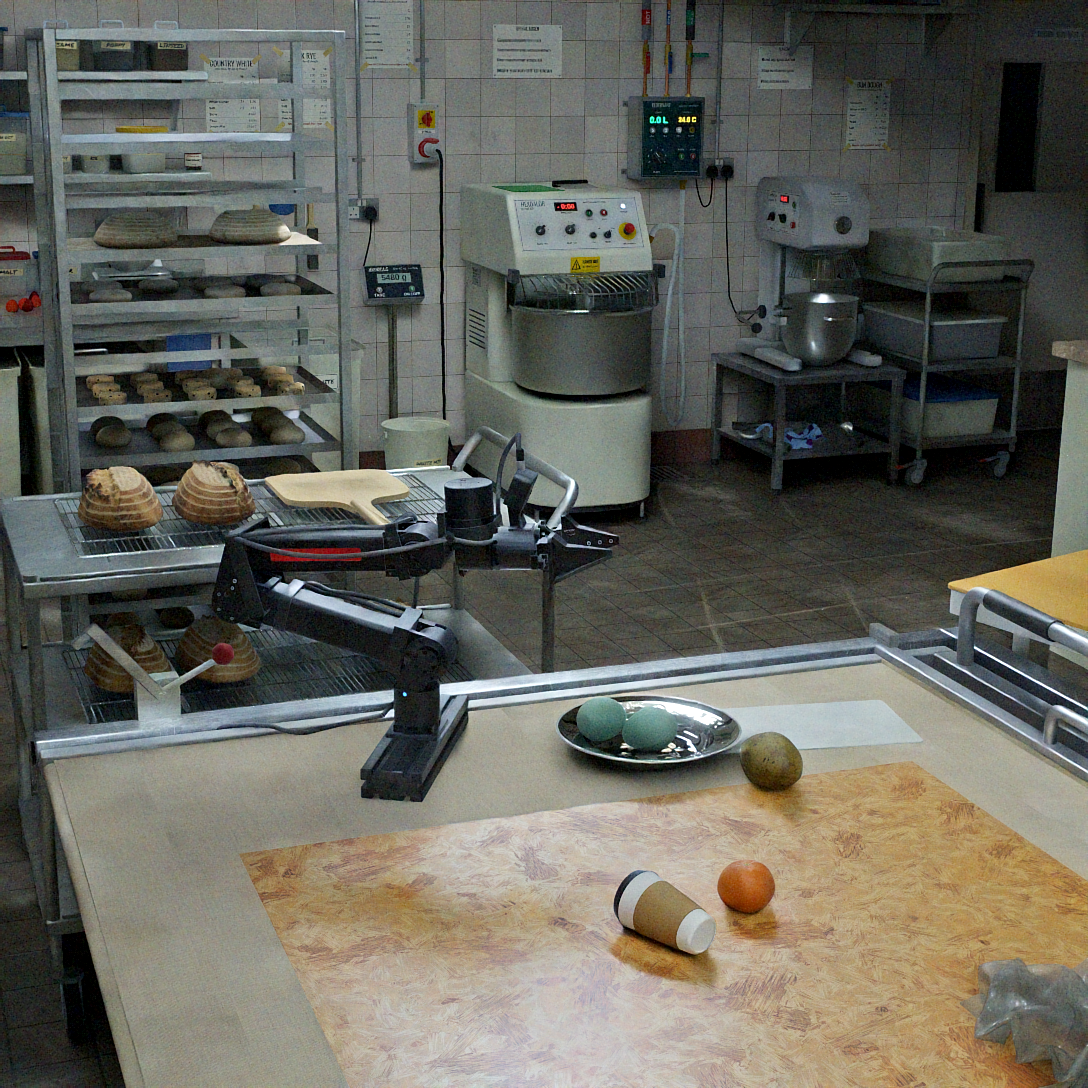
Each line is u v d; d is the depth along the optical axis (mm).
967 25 8201
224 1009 1820
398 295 7463
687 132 7739
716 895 2071
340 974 1888
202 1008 1822
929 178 8329
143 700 2535
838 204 7517
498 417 7305
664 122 7690
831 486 7849
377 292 7436
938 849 2194
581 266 7019
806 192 7528
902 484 7896
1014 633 4015
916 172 8299
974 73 8259
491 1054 1742
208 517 3495
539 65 7574
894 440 7802
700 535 7052
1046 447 8646
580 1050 1750
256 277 4434
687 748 2496
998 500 7633
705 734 2510
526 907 2038
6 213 7012
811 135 8076
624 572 6552
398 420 7451
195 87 4406
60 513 3615
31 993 3635
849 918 2019
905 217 8337
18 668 3751
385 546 2366
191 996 1844
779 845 2201
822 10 7665
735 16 7817
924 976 1895
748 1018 1810
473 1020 1802
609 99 7718
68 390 4054
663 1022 1801
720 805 2315
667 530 7120
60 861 3639
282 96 4077
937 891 2085
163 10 7022
